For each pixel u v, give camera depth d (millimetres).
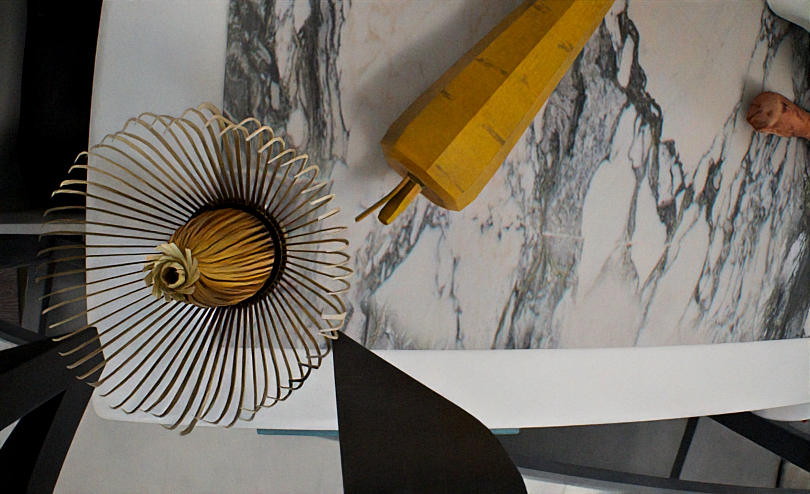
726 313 239
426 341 228
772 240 240
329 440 364
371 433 88
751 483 1172
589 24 208
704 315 238
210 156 151
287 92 219
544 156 229
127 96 215
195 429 357
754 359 243
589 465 1131
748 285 240
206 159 219
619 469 1138
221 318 170
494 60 200
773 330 242
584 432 1127
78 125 731
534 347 232
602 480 403
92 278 217
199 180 219
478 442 84
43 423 119
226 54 217
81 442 350
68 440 126
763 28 236
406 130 196
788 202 240
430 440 85
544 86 203
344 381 109
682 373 239
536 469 400
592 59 229
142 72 215
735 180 237
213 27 217
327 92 221
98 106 214
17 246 709
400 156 197
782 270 241
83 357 135
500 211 228
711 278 238
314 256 223
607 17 229
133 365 219
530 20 203
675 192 235
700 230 236
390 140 201
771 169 239
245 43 217
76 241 833
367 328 226
